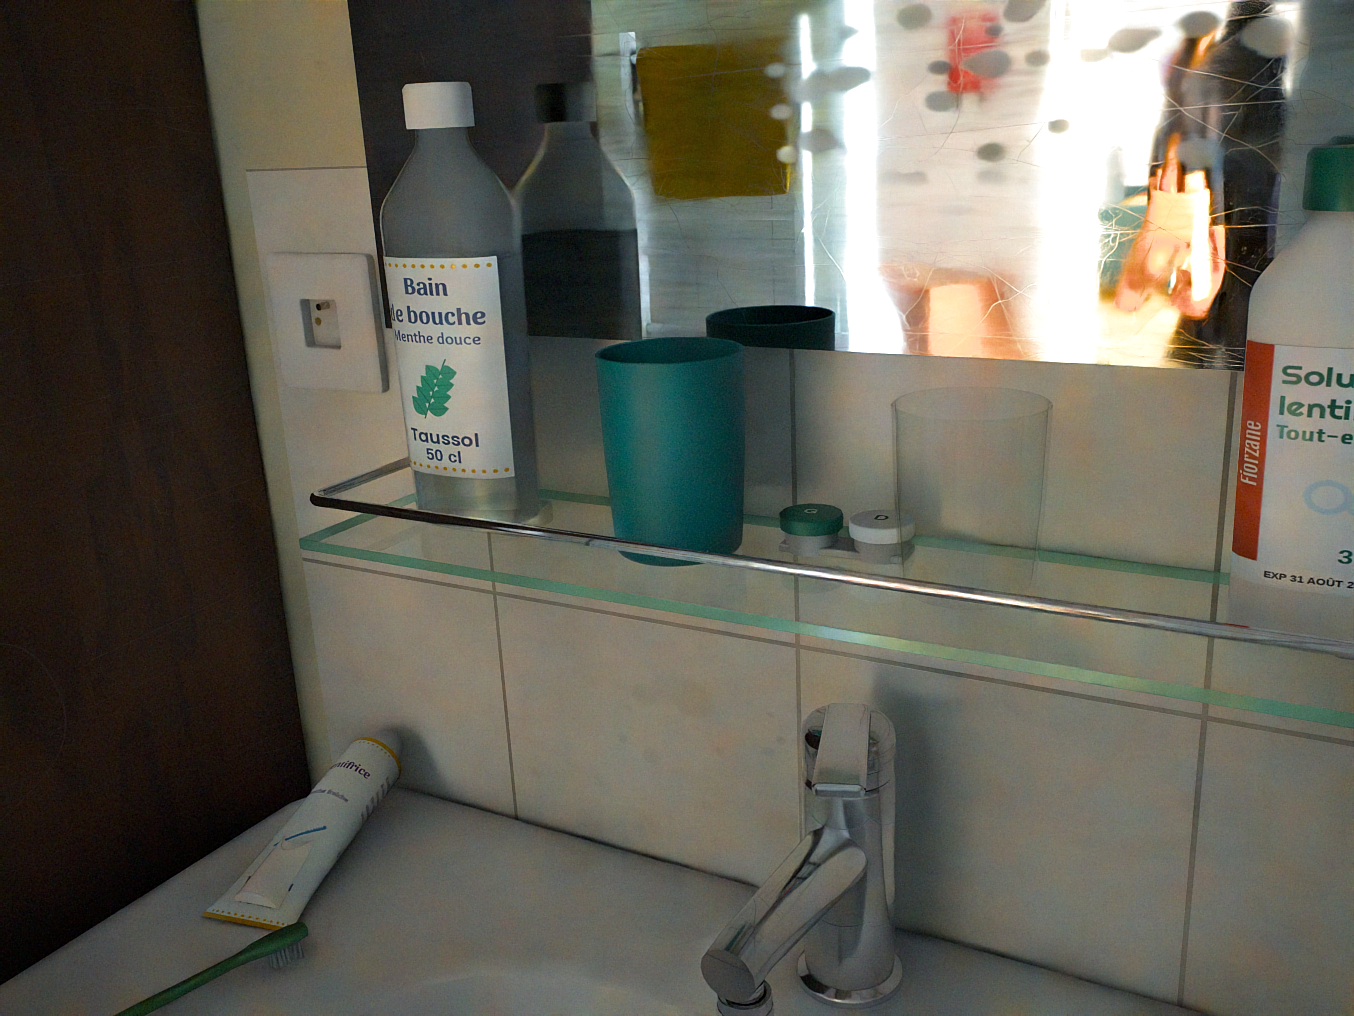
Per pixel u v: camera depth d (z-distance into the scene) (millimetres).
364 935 683
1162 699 569
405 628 801
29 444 676
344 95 703
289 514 825
